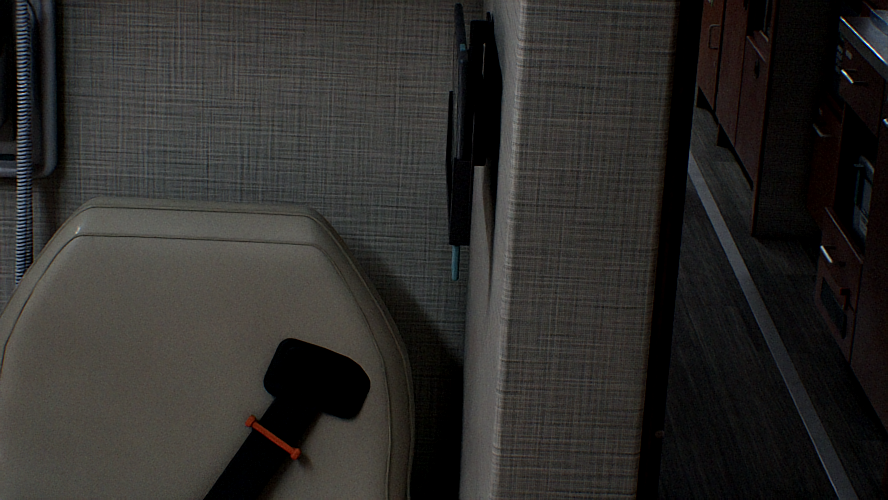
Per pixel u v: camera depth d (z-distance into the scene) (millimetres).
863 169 5059
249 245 2092
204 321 2105
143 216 2099
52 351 2106
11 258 2249
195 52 2173
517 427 1611
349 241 2245
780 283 5787
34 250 2246
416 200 2229
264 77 2182
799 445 4682
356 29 2165
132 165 2214
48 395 2119
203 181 2221
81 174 2217
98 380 2119
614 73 1515
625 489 1629
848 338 4916
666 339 1854
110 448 2134
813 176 6043
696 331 5376
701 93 7720
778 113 6071
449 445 2327
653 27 1504
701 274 5830
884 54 4677
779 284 5778
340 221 2237
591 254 1563
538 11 1499
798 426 4789
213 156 2211
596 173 1541
